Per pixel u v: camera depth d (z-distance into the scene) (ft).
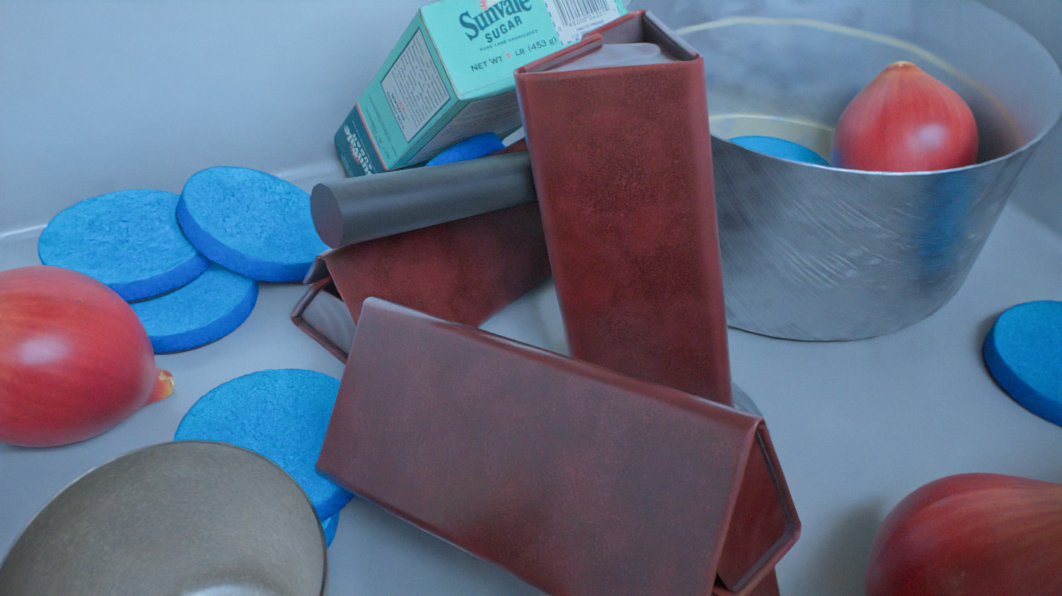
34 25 1.406
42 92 1.469
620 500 0.894
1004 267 1.661
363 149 1.580
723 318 1.175
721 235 1.397
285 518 0.944
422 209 1.081
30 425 1.158
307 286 1.539
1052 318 1.508
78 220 1.503
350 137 1.613
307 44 1.610
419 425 1.057
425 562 1.183
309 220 1.572
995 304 1.590
